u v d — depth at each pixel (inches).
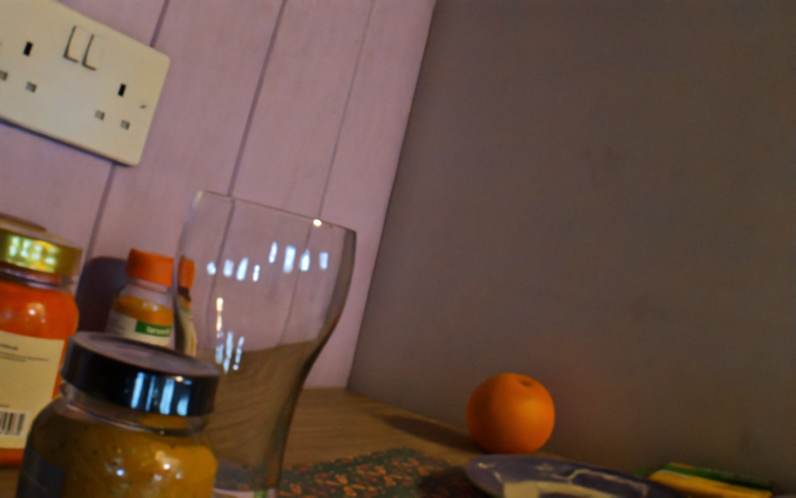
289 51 25.10
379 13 29.38
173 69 21.03
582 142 26.26
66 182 17.79
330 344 26.11
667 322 21.92
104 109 18.57
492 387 20.80
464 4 31.75
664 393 20.92
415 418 23.71
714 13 25.65
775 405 19.06
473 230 26.97
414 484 15.38
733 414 19.56
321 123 26.31
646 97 25.71
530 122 27.71
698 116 24.40
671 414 20.50
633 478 16.80
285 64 24.92
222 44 22.67
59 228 17.48
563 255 24.76
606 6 28.12
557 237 25.17
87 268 18.11
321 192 26.13
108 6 19.19
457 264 26.68
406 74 30.76
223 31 22.72
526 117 27.89
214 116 22.27
